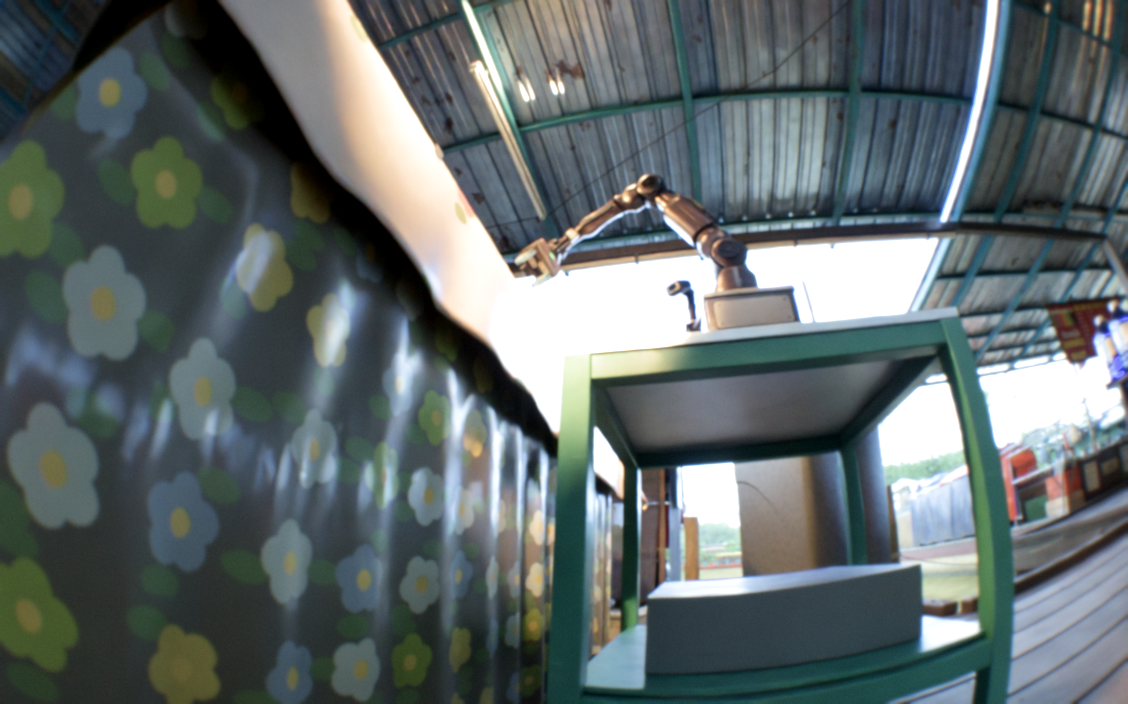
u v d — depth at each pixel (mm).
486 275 546
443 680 353
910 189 2534
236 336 226
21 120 65
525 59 2225
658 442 894
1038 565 1566
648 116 2484
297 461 254
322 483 283
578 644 382
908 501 6210
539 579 653
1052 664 250
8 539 56
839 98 2127
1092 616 277
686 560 2621
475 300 503
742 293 712
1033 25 1071
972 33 1404
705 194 2931
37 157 80
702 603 436
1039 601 587
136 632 105
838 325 466
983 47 1436
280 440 241
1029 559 1697
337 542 281
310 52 240
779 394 647
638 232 3263
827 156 2498
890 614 352
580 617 396
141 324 154
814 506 1236
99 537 107
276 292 261
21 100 1209
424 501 401
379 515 330
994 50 1402
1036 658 312
